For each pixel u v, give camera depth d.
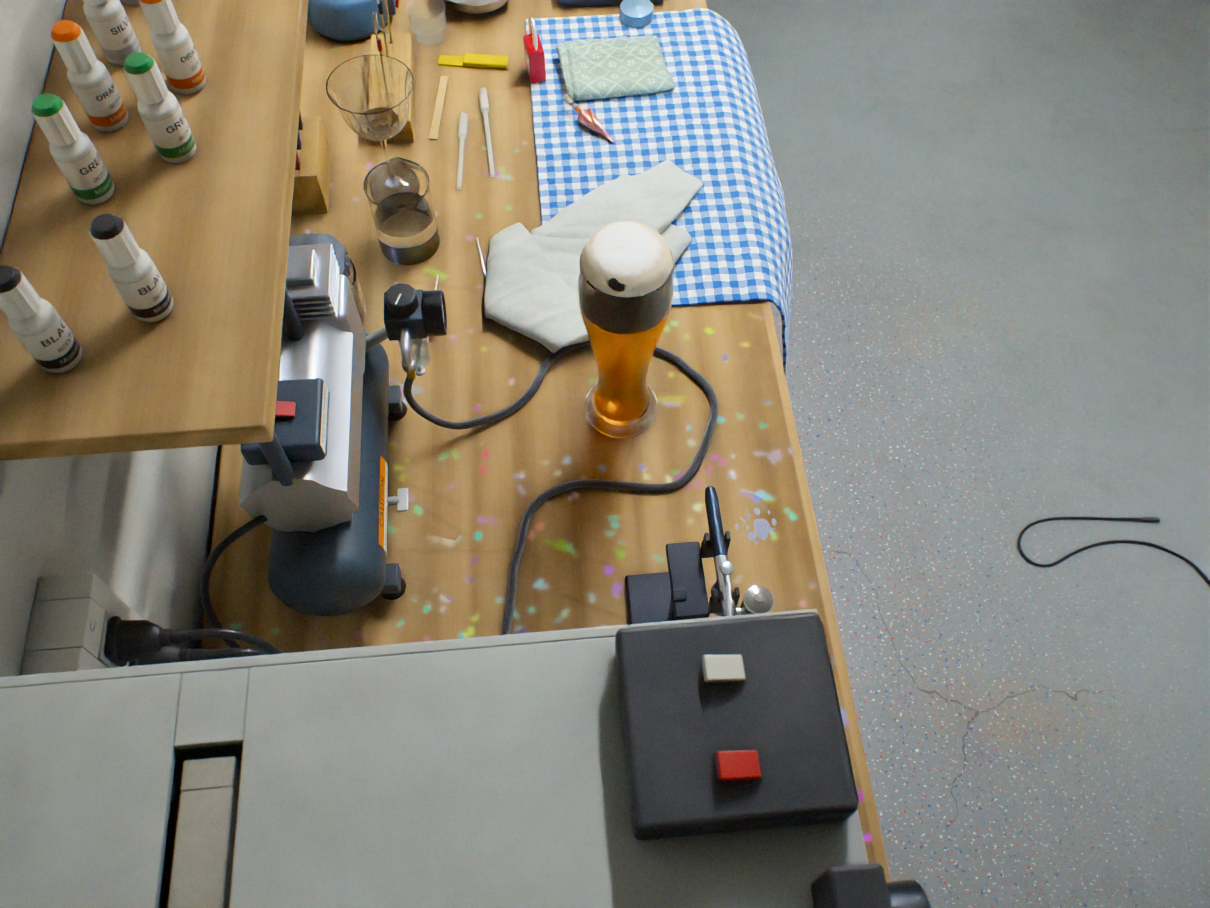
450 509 1.034
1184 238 2.428
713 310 1.163
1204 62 2.736
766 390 1.111
